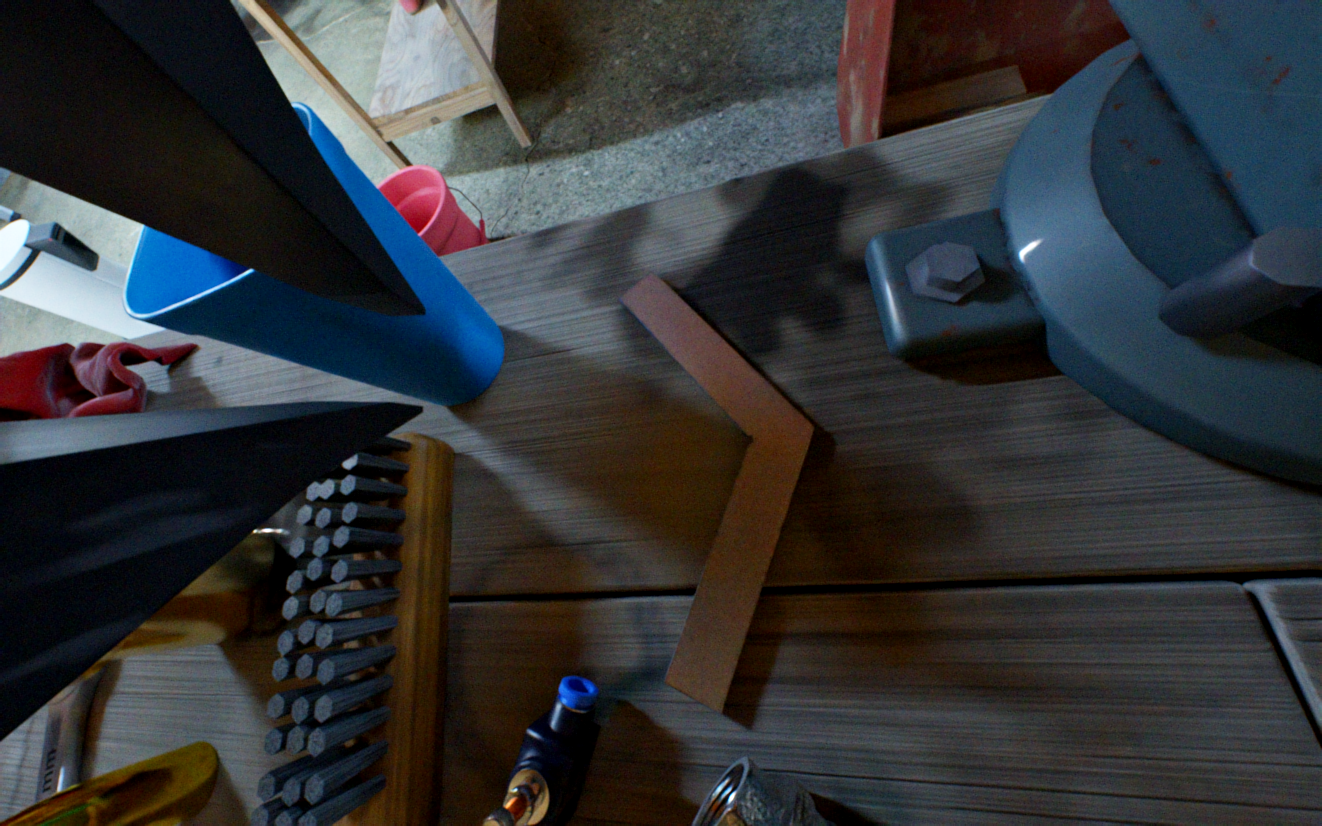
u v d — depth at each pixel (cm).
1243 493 11.3
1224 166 10.7
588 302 19.2
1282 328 9.7
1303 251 8.3
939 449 13.6
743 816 9.8
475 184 145.4
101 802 14.4
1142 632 11.0
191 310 10.1
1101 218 11.6
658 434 16.4
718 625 13.3
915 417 14.1
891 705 12.0
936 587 13.1
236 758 17.2
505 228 134.8
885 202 16.7
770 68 124.3
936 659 12.0
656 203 19.9
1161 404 11.1
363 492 14.2
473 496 17.9
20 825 13.1
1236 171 10.5
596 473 16.6
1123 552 11.6
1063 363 12.7
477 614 16.2
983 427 13.5
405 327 13.5
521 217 134.3
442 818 14.4
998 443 13.2
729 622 13.3
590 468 16.8
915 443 13.9
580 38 153.7
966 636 12.0
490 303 20.9
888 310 14.2
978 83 92.4
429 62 135.8
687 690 13.0
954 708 11.6
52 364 24.9
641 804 12.9
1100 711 10.8
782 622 13.3
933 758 11.4
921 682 12.0
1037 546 12.2
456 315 15.7
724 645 13.1
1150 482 11.9
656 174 124.1
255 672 18.2
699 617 13.5
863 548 13.4
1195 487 11.6
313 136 10.7
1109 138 12.1
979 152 16.2
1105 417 12.7
